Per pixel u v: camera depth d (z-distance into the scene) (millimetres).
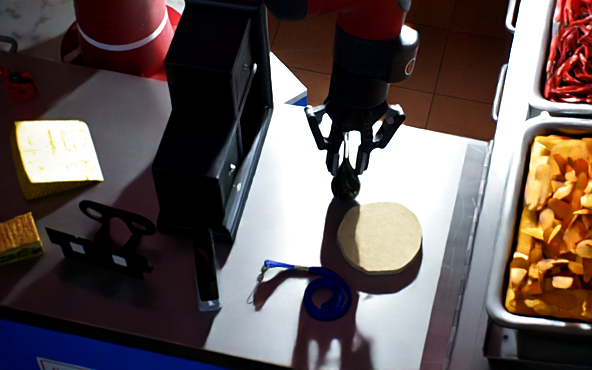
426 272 1736
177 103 1740
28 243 1724
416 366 1653
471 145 1861
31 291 1716
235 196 1782
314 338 1676
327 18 3208
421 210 1795
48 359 1876
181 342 1672
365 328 1685
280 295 1714
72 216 1787
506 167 1838
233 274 1733
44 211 1791
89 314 1695
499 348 1652
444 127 3007
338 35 1645
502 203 1803
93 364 1856
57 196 1806
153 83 1928
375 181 1824
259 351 1664
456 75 3101
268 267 1723
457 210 1794
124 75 1937
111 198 1805
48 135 1840
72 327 1704
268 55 1796
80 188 1815
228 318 1693
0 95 1913
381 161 1845
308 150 1856
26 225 1741
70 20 2133
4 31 2118
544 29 1892
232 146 1754
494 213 1791
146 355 1794
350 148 1858
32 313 1699
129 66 2015
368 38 1621
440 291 1717
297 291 1717
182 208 1755
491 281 1640
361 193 1812
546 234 1664
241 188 1792
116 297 1711
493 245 1760
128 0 1880
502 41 3166
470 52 3144
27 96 1906
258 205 1799
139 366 1826
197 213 1757
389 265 1731
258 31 1746
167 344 1679
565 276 1621
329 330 1683
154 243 1761
